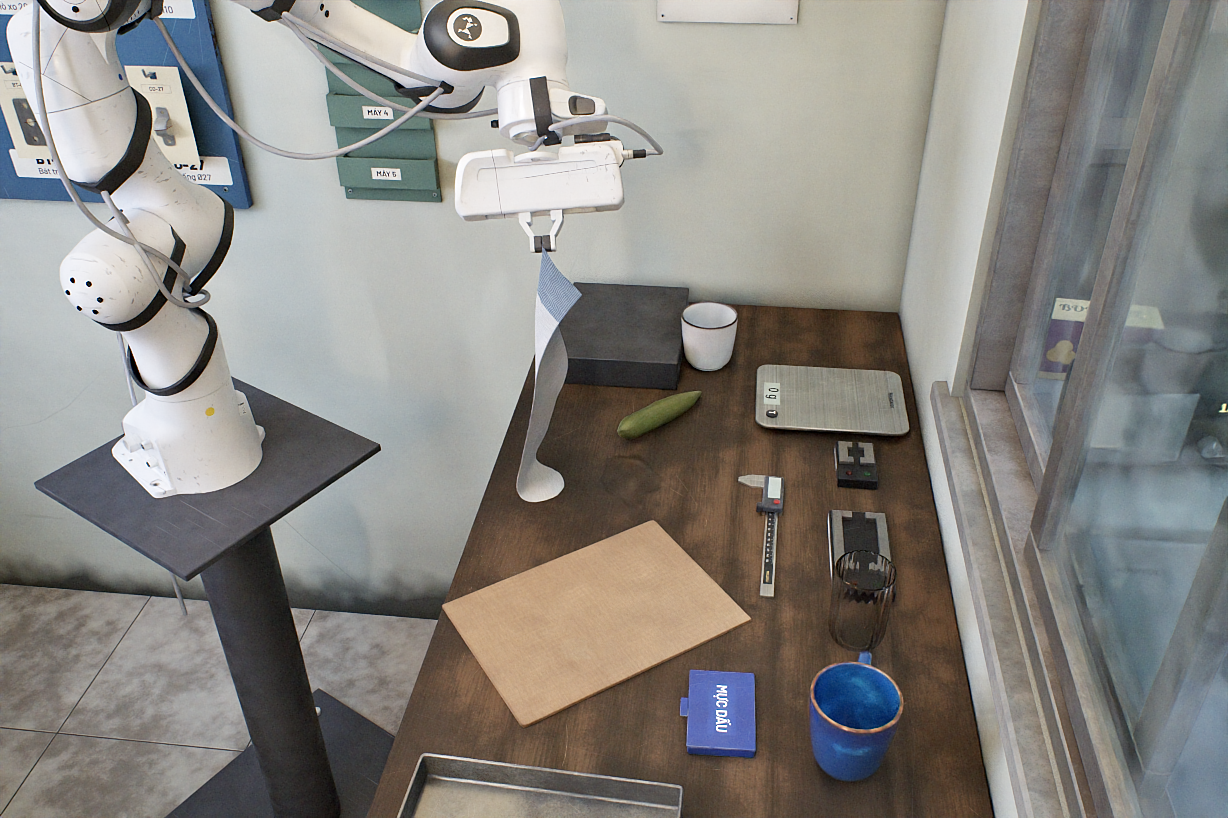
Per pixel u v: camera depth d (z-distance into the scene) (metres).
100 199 1.911
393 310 1.989
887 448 1.526
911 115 1.672
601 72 1.694
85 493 1.481
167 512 1.445
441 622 1.251
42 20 1.172
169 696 2.258
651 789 1.028
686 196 1.793
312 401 2.131
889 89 1.654
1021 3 1.124
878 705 1.068
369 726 2.172
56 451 2.290
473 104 1.355
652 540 1.360
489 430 2.117
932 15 1.587
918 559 1.332
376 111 1.753
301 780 1.861
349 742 2.140
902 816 1.031
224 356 1.448
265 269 1.973
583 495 1.444
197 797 2.037
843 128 1.697
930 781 1.064
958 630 1.242
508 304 1.951
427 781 1.065
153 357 1.371
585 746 1.103
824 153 1.723
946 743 1.101
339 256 1.938
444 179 1.829
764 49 1.644
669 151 1.753
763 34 1.631
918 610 1.259
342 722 2.181
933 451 1.463
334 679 2.292
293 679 1.750
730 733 1.096
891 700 1.046
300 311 2.015
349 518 2.295
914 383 1.653
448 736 1.115
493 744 1.106
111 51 1.225
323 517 2.302
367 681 2.286
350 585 2.409
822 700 1.073
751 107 1.696
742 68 1.664
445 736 1.115
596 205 1.268
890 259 1.811
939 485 1.407
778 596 1.281
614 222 1.835
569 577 1.305
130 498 1.471
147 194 1.315
